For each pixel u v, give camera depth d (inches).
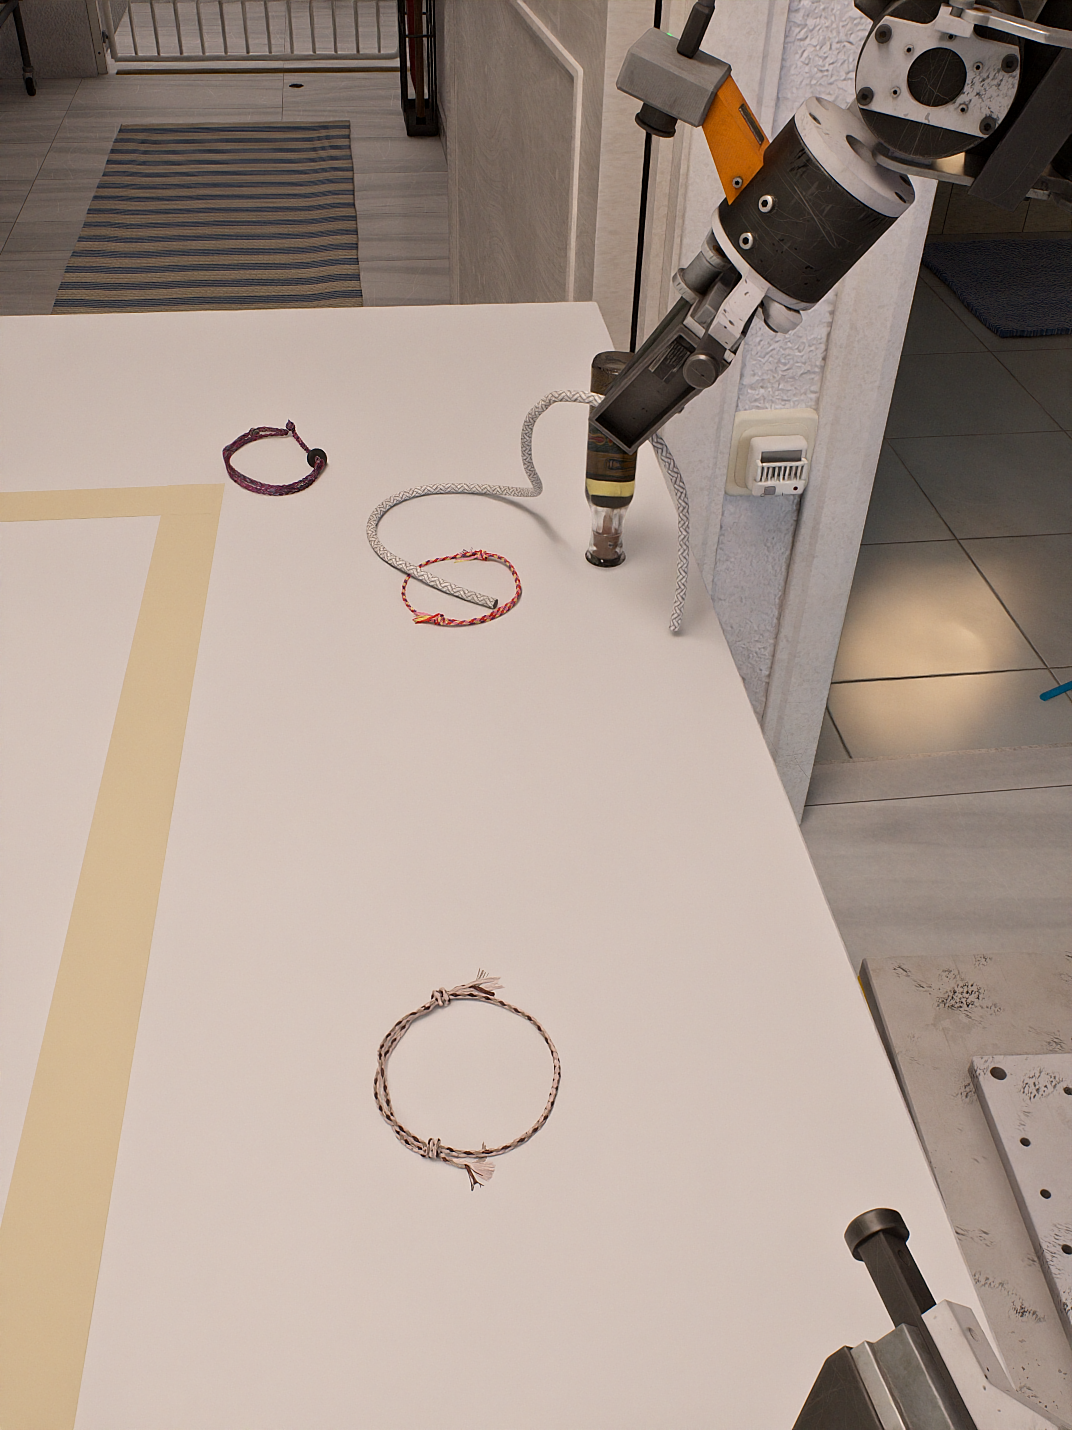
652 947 19.93
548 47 49.77
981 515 83.95
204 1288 15.74
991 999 30.88
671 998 19.20
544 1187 16.85
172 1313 15.50
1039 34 16.59
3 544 28.08
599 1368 15.12
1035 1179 26.87
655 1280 15.93
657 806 22.31
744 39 39.05
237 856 21.20
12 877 20.75
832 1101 17.92
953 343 104.11
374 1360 15.13
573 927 20.21
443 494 30.08
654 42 19.63
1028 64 19.35
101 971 19.35
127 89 153.88
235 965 19.50
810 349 46.44
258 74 160.08
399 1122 17.53
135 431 32.06
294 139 139.85
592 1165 17.10
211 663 25.07
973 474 88.01
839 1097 17.97
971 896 58.66
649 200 44.23
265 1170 16.94
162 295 107.36
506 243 63.42
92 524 28.77
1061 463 89.44
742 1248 16.27
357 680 24.77
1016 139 18.54
